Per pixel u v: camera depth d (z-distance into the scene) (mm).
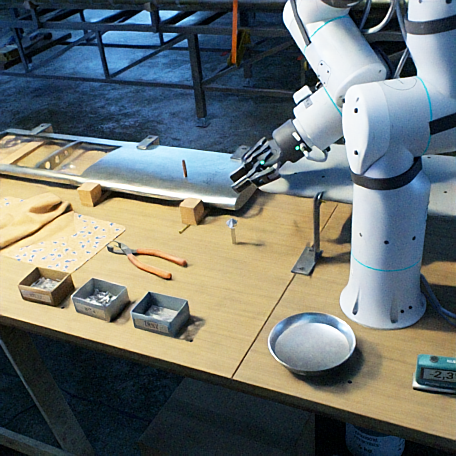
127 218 1495
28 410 2098
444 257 1250
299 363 1027
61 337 1186
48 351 2333
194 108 4219
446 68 854
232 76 4682
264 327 1128
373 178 937
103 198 1581
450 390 955
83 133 4040
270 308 1170
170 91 4539
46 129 1909
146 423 2004
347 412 958
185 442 1617
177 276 1282
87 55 5497
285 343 1069
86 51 5604
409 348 1050
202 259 1324
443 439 902
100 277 1304
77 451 1653
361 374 1012
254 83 4489
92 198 1539
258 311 1166
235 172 1243
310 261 1271
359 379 1004
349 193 1183
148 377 2173
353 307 1118
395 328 1089
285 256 1304
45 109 4473
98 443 1956
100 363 2253
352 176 975
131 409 2059
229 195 1437
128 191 1535
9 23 4130
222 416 1676
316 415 1967
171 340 1122
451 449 965
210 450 1589
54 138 1867
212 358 1075
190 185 1490
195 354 1087
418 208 969
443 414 931
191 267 1303
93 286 1248
